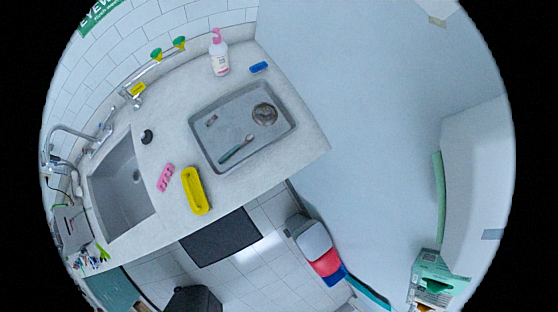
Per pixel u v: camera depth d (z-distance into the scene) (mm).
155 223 303
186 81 394
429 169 172
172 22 203
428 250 177
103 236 187
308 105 475
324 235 876
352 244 683
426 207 193
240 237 1156
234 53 453
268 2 272
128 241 245
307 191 963
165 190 332
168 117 364
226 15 301
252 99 435
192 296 703
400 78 160
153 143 340
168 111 366
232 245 1124
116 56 135
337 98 341
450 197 82
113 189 402
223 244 1106
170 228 315
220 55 324
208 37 355
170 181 341
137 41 164
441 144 91
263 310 1018
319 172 664
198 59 415
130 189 459
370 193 393
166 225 313
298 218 1155
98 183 286
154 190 321
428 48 73
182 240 1009
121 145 355
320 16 205
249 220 1205
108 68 136
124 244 233
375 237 444
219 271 1039
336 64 275
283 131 441
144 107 341
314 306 1150
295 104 470
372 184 369
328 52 269
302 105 476
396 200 292
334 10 167
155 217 307
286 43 366
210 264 1032
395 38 116
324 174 629
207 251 1053
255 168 408
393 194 298
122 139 339
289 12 257
